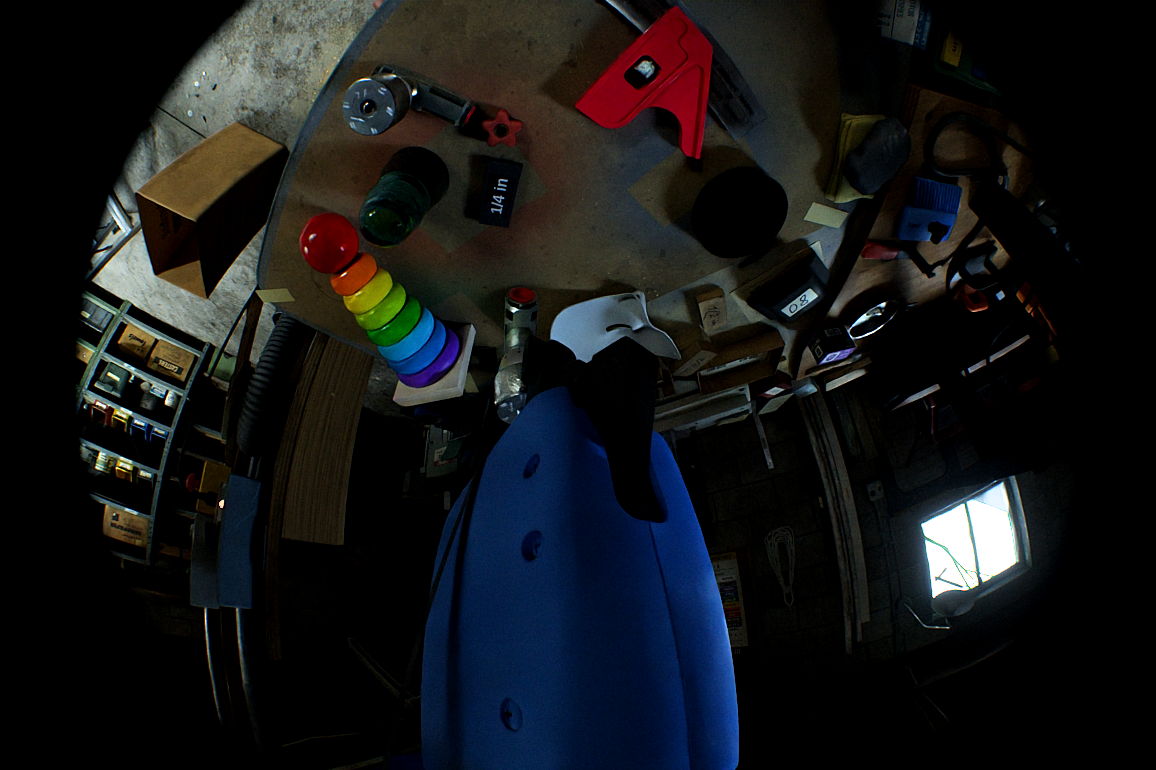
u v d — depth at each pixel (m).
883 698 0.439
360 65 0.092
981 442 0.209
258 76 0.281
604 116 0.155
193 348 1.077
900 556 0.895
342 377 0.360
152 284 0.593
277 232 0.176
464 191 0.203
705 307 0.355
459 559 0.061
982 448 0.206
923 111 0.089
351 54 0.083
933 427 0.856
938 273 0.269
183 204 0.258
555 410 0.068
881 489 1.090
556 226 0.249
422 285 0.287
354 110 0.082
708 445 1.844
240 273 0.905
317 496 0.273
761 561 1.371
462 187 0.200
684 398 0.656
